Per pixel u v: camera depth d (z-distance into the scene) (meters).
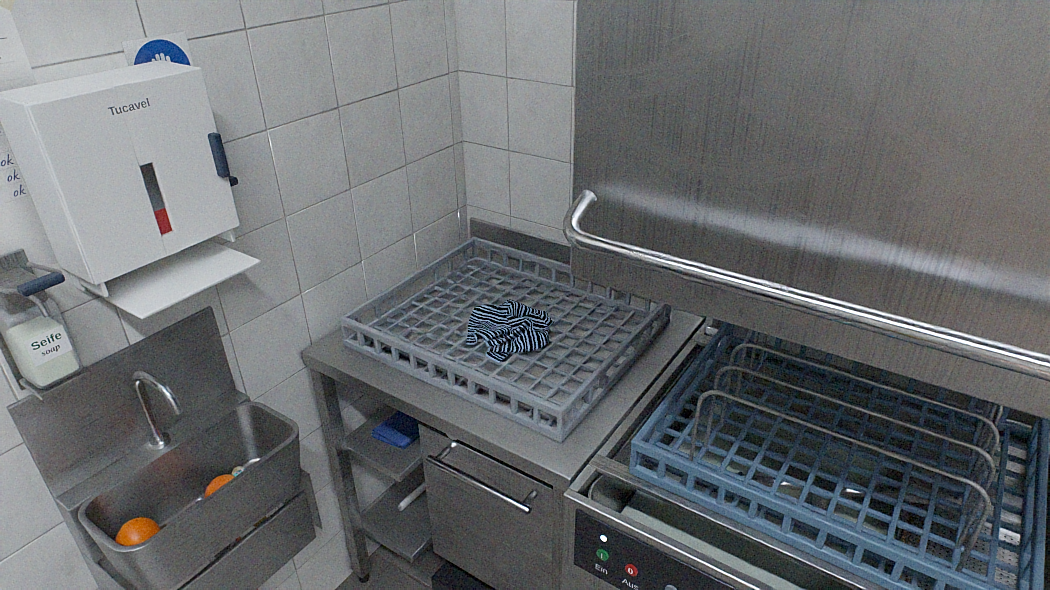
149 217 1.171
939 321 0.763
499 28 1.783
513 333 1.673
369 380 1.587
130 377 1.348
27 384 1.171
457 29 1.860
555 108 1.791
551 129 1.827
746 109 0.783
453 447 1.693
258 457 1.572
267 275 1.569
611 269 0.992
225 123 1.378
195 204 1.235
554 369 1.592
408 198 1.895
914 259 0.749
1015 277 0.701
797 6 0.708
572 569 1.371
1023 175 0.660
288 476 1.449
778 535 1.171
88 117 1.048
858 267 0.788
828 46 0.708
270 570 1.496
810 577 1.332
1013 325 0.722
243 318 1.547
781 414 1.124
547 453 1.370
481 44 1.837
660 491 1.278
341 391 1.888
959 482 1.463
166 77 1.129
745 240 0.853
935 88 0.670
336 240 1.716
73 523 1.285
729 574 1.127
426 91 1.836
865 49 0.690
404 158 1.837
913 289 0.764
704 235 0.883
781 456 1.336
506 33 1.778
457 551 1.906
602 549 1.281
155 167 1.157
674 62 0.807
